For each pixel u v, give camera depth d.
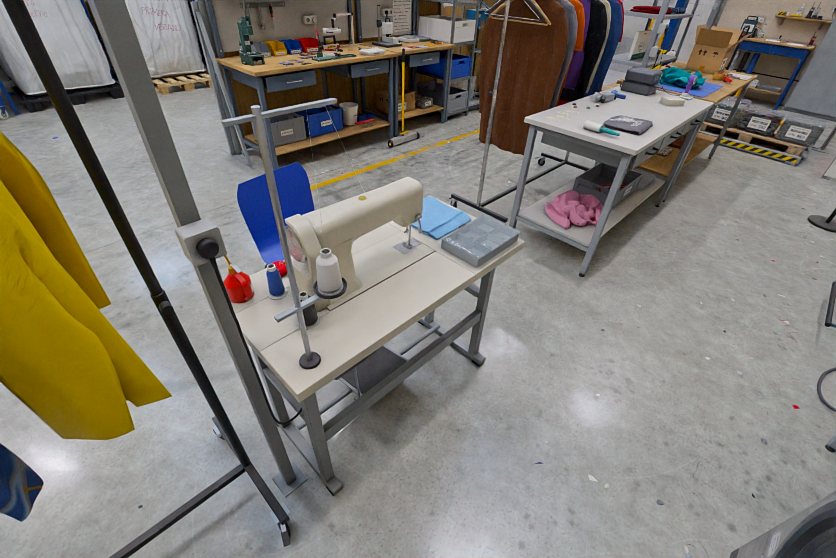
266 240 1.963
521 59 2.548
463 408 1.837
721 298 2.542
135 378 0.758
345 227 1.155
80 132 0.669
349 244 1.198
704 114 3.088
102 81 5.277
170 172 0.707
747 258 2.924
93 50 5.067
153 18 5.347
